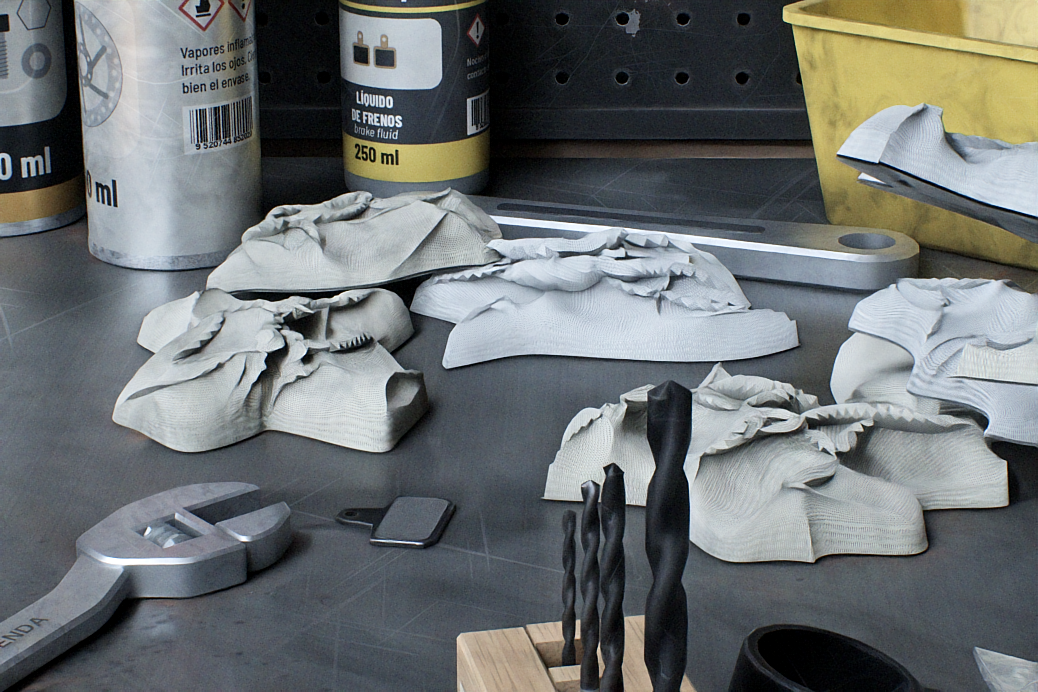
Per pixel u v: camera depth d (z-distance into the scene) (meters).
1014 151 0.770
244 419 0.761
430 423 0.775
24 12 0.939
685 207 0.996
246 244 0.876
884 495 0.681
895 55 0.912
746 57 1.055
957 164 0.743
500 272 0.852
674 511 0.454
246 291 0.879
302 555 0.683
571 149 1.089
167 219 0.915
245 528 0.671
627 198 1.008
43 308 0.882
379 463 0.745
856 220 0.954
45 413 0.785
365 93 0.983
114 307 0.883
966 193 0.742
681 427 0.447
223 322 0.803
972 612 0.647
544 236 0.930
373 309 0.839
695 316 0.829
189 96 0.901
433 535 0.691
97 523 0.704
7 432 0.770
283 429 0.767
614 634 0.504
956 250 0.931
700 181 1.031
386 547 0.687
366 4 0.970
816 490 0.678
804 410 0.739
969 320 0.737
